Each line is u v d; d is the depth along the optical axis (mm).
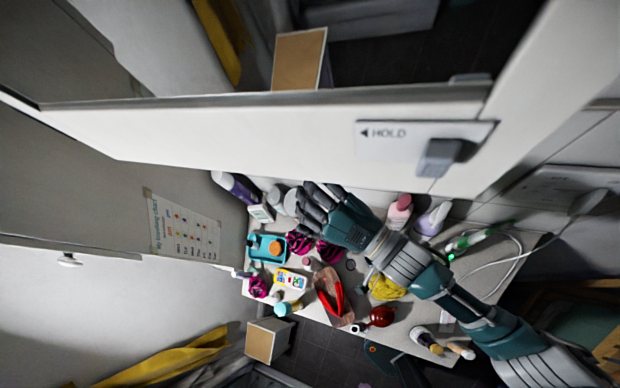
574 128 194
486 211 385
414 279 289
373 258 288
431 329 545
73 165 287
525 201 323
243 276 684
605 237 375
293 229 571
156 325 855
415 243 255
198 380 1099
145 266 734
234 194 540
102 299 646
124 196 352
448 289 257
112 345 719
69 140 276
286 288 695
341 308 555
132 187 358
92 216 323
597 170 227
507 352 273
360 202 238
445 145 96
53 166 271
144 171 367
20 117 237
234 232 638
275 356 1474
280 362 1911
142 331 806
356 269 577
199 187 476
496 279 456
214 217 546
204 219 518
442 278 261
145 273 742
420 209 451
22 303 496
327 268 561
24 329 513
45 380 583
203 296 1050
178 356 893
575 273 609
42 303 527
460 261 473
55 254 519
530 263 628
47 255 507
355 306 613
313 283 593
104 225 340
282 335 1474
